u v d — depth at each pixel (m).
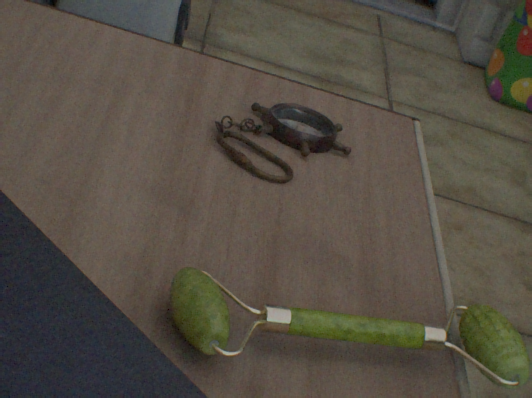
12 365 0.358
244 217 0.551
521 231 1.763
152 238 0.510
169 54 0.699
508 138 2.089
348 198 0.602
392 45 2.347
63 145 0.559
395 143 0.684
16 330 0.374
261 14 2.271
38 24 0.679
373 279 0.537
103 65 0.656
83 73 0.638
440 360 0.494
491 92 2.240
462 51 2.436
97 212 0.515
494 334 0.486
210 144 0.609
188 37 2.049
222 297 0.446
